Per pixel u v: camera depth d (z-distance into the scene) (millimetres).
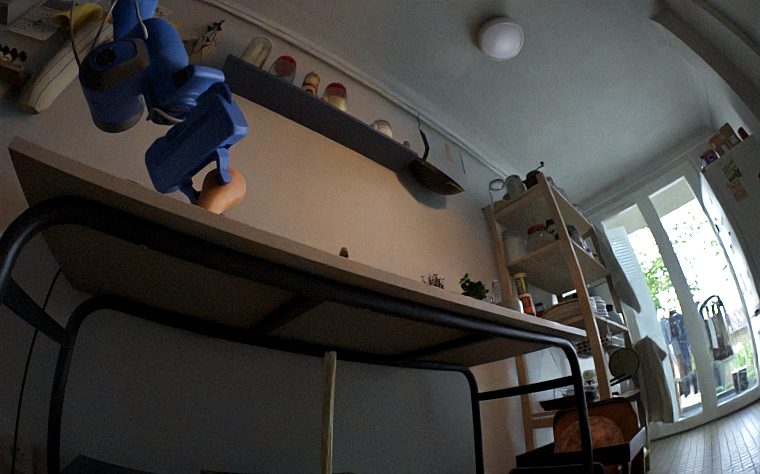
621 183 2671
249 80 1049
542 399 1405
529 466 815
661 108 1916
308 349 742
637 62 1633
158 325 625
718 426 1060
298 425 713
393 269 1184
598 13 1410
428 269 1309
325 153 1251
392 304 456
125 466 427
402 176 1511
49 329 315
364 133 1286
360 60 1814
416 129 1850
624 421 797
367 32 1681
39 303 454
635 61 1631
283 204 1012
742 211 1042
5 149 474
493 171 2339
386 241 1231
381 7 1546
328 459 411
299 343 738
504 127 2275
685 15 1045
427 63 1855
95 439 415
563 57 1723
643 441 696
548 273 1667
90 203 259
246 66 998
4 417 273
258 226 919
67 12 597
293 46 1493
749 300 1029
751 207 987
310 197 1097
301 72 1420
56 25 654
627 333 1494
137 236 285
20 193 490
